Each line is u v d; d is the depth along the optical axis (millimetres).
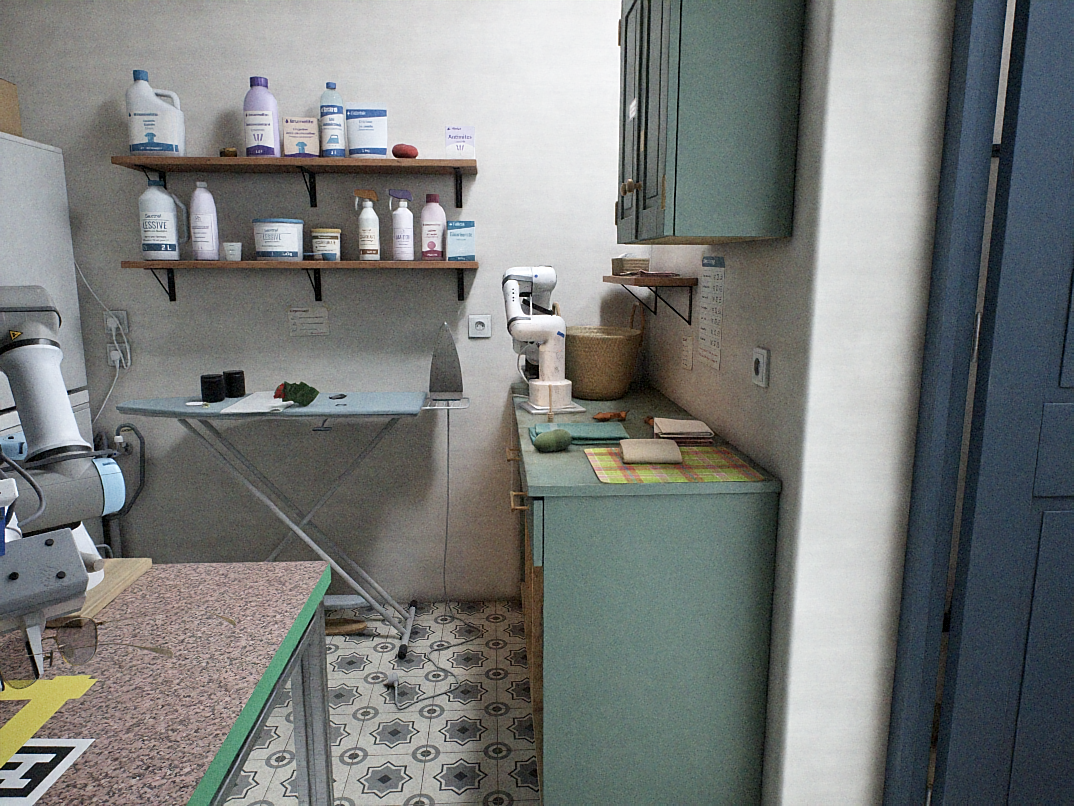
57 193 2540
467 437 2888
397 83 2647
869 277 1399
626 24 1862
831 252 1387
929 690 1516
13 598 592
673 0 1392
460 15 2620
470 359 2835
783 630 1549
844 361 1425
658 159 1525
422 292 2780
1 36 2545
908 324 1420
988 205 1893
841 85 1335
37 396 790
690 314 2238
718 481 1539
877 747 1578
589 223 2773
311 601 1007
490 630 2769
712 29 1405
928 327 1414
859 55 1328
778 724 1581
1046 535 1420
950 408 1412
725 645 1614
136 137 2485
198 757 669
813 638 1524
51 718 726
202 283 2727
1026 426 1377
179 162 2444
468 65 2651
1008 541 1415
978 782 1505
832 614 1517
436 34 2626
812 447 1452
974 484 1402
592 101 2697
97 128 2614
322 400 2600
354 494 2901
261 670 813
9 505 596
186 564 1103
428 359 2826
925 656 1502
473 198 2732
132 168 2556
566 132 2711
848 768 1583
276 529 2907
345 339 2794
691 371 2245
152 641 876
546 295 2463
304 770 1116
